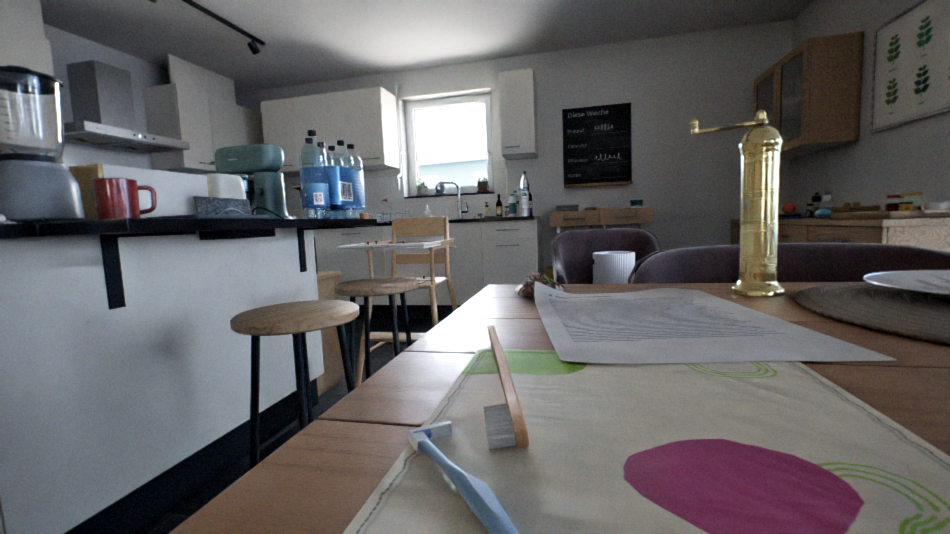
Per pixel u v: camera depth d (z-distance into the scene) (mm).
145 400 1239
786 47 3487
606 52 3800
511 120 3699
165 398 1299
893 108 2381
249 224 1204
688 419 207
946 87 2043
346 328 3687
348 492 162
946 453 171
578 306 485
